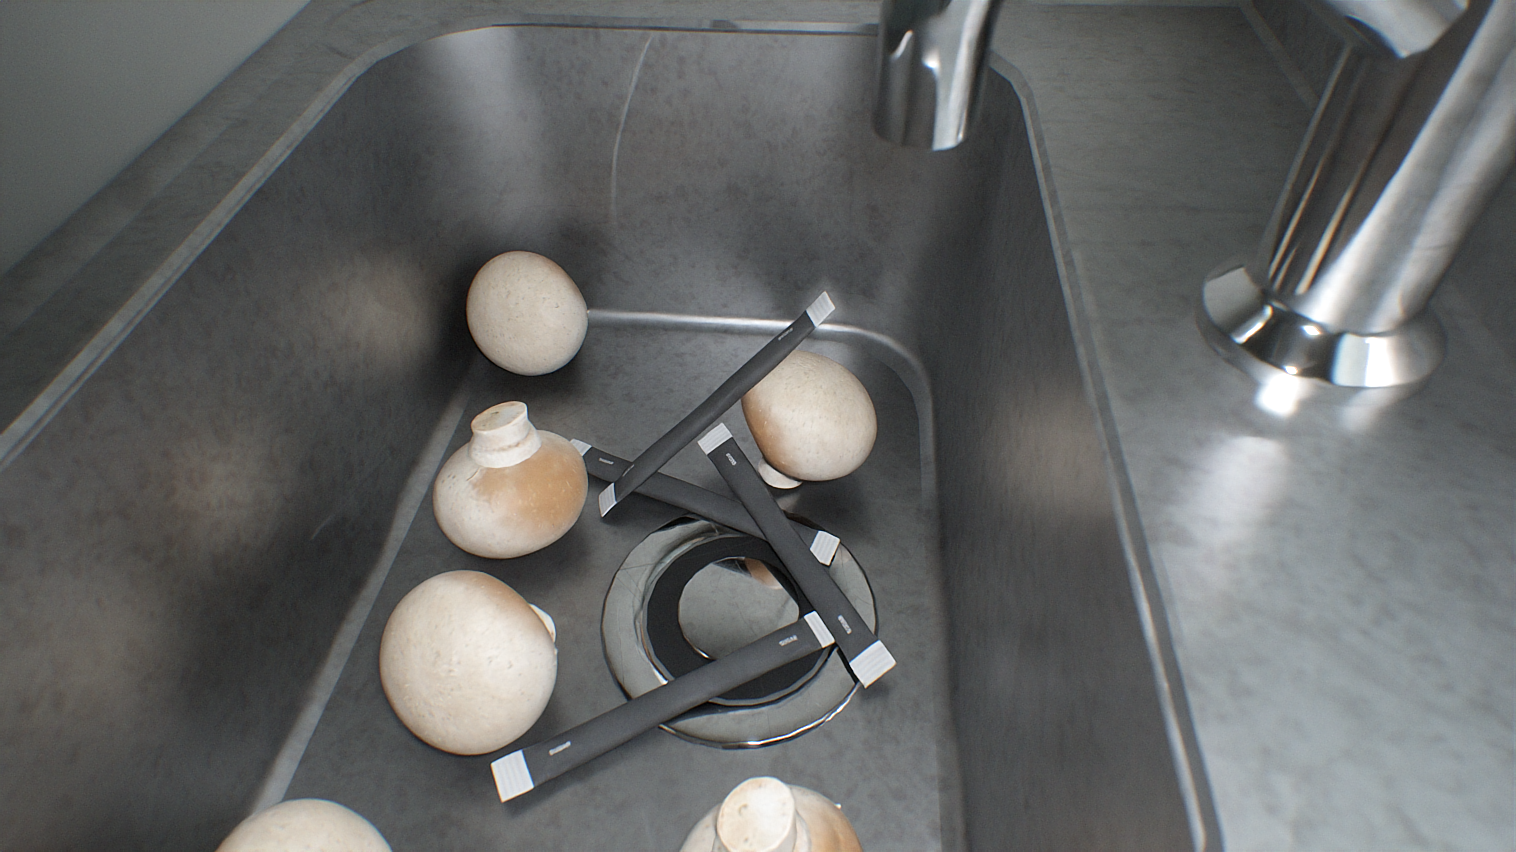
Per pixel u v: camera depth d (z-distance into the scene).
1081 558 0.192
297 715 0.280
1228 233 0.236
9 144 0.533
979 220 0.329
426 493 0.345
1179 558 0.166
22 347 0.212
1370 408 0.191
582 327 0.373
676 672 0.290
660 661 0.292
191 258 0.241
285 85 0.305
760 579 0.310
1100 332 0.210
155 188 0.260
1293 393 0.194
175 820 0.235
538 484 0.300
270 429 0.270
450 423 0.369
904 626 0.301
